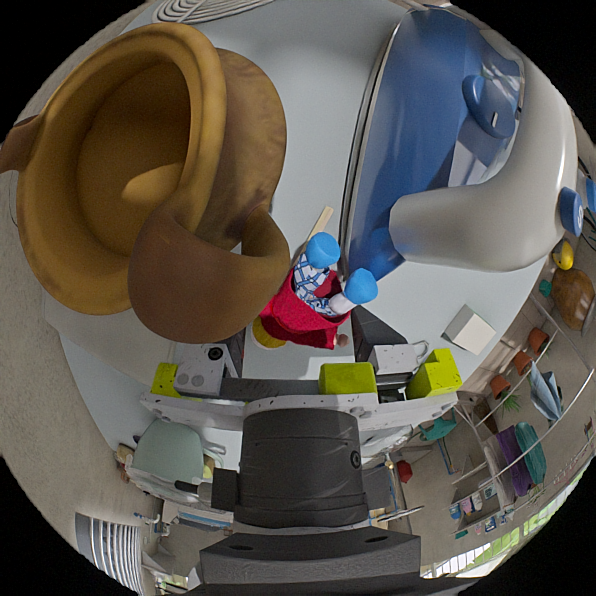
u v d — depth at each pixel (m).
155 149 0.113
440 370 0.101
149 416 0.309
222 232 0.095
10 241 0.087
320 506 0.058
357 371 0.097
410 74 0.074
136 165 0.111
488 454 0.994
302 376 0.258
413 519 1.778
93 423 0.384
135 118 0.087
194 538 1.536
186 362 0.108
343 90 0.121
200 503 0.967
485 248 0.060
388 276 0.200
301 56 0.103
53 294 0.052
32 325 0.164
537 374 0.827
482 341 0.226
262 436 0.081
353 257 0.159
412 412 0.099
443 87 0.064
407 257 0.115
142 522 0.743
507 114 0.054
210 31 0.077
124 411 0.309
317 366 0.251
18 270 0.118
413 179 0.100
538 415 1.104
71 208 0.070
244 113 0.064
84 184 0.086
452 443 2.030
